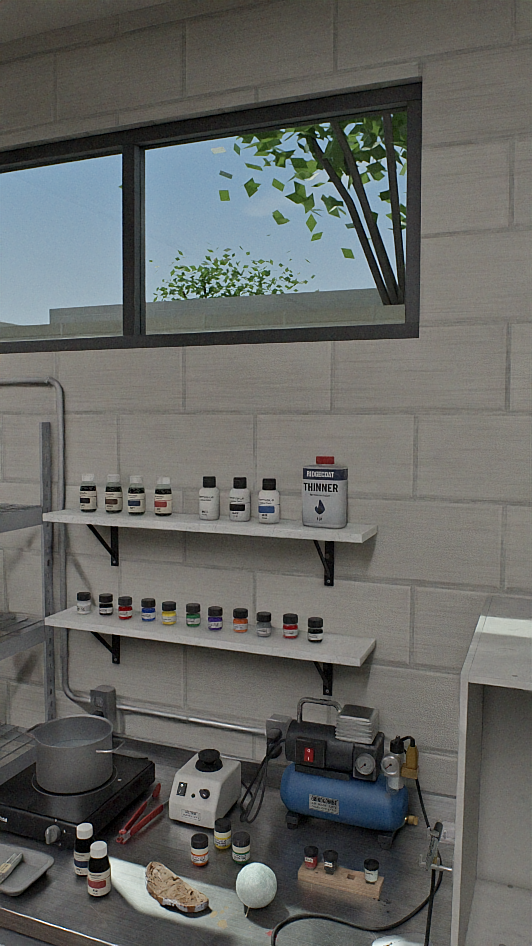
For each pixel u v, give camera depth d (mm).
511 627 1358
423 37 1622
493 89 1575
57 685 2117
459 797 1121
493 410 1621
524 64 1549
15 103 2044
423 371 1672
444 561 1682
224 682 1913
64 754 1679
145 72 1886
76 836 1558
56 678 2116
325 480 1659
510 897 1396
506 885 1434
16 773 1964
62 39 1973
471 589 1663
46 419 2070
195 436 1898
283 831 1653
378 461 1724
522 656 1190
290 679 1843
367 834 1641
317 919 1354
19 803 1642
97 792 1697
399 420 1700
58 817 1586
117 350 1969
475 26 1580
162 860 1538
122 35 1904
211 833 1643
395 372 1696
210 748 1941
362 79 1679
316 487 1670
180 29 1841
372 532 1679
